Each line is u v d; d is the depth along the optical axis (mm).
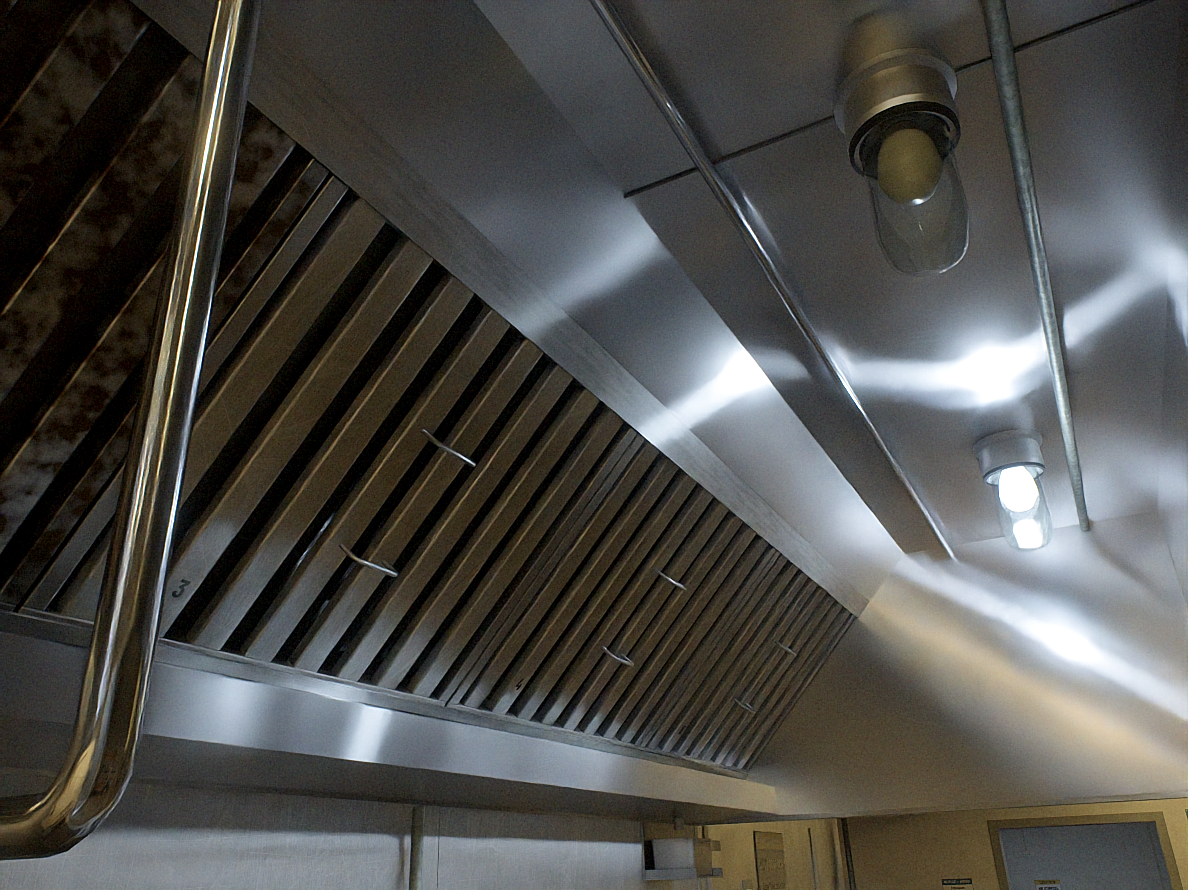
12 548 785
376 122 798
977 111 940
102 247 701
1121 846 9785
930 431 1627
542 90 897
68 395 735
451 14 796
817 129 956
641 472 1336
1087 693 1972
